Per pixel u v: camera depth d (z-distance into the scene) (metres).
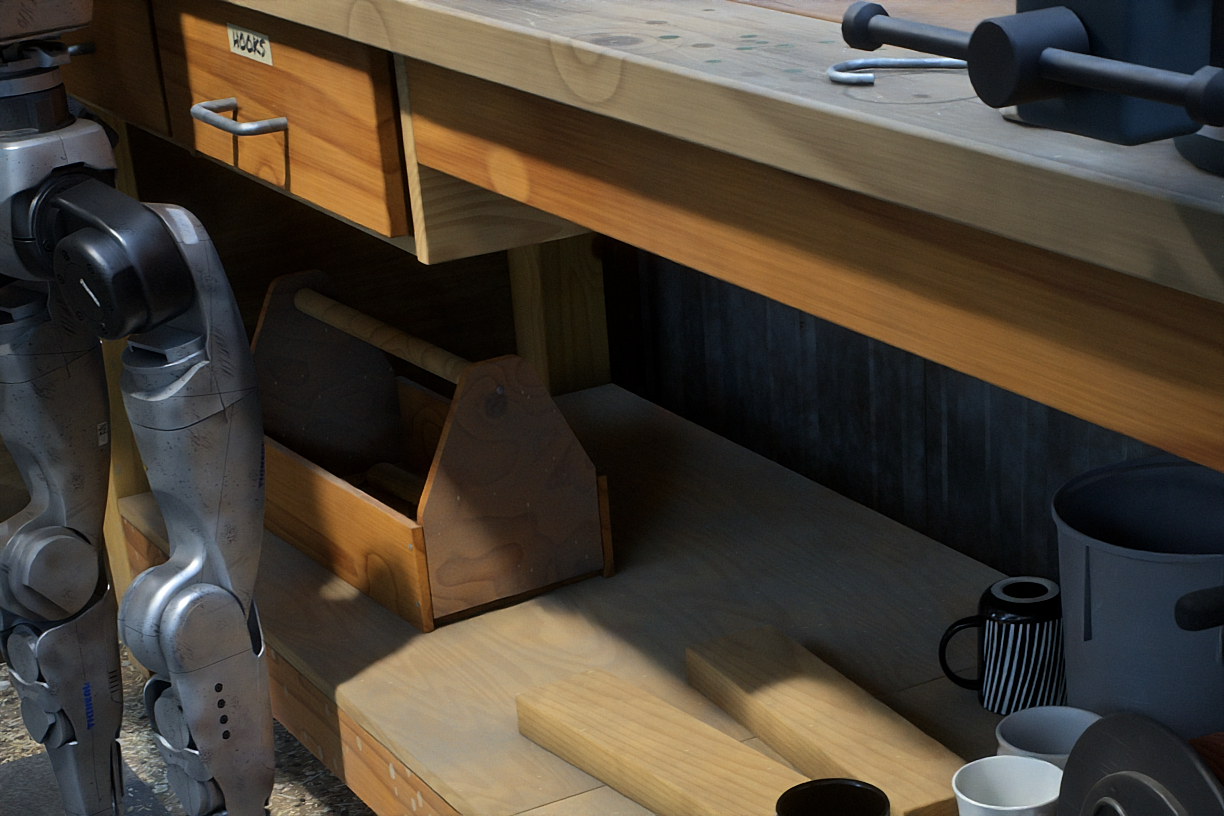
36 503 2.106
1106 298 1.008
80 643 2.146
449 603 2.229
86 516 2.109
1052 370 1.056
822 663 2.024
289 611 2.297
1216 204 0.880
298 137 1.743
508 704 2.074
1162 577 1.689
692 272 3.026
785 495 2.511
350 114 1.642
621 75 1.245
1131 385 1.010
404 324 2.918
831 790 1.685
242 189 2.742
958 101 1.079
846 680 1.990
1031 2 0.861
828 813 1.694
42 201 1.824
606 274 3.041
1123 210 0.923
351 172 1.672
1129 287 0.993
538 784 1.931
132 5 1.995
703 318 3.036
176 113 1.977
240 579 1.970
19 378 2.018
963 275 1.094
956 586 2.258
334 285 2.513
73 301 1.838
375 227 1.663
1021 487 2.532
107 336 1.833
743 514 2.467
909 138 1.034
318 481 2.334
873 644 2.146
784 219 1.217
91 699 2.173
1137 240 0.921
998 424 2.540
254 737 2.028
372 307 2.887
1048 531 2.513
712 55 1.222
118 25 2.045
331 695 2.141
